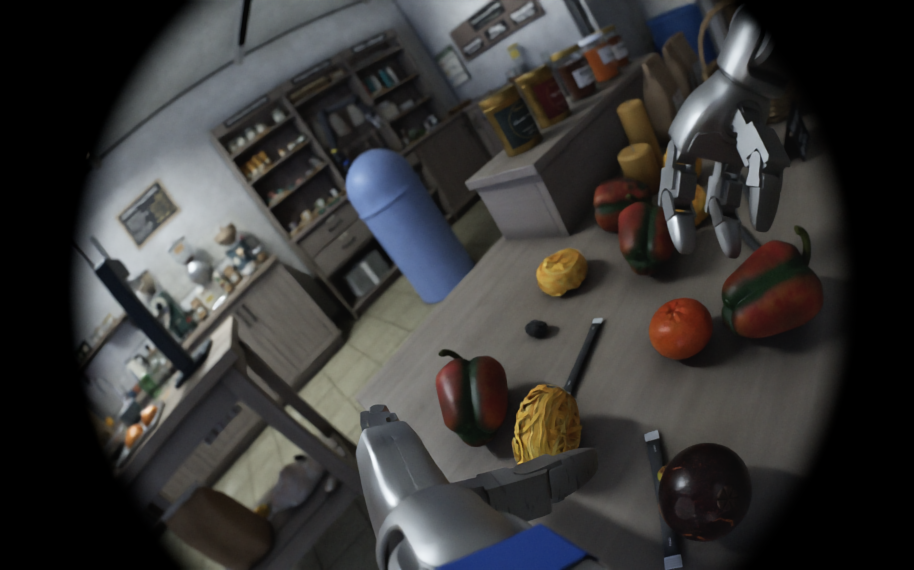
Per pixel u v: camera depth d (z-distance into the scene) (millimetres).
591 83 670
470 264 2465
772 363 229
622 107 542
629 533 207
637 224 374
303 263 3043
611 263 461
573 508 248
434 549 99
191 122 2334
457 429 320
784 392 206
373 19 3191
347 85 3099
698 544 172
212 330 2134
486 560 85
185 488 1980
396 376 543
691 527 152
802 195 323
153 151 2171
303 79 2656
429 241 2228
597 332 383
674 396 270
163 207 2275
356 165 2054
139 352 2184
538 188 548
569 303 450
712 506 147
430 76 3673
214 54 2107
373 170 2009
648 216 377
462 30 3090
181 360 856
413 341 598
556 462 184
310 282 3118
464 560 87
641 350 329
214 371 776
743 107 205
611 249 484
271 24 2341
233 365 833
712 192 286
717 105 214
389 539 134
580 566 76
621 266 444
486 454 339
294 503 1121
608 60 699
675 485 168
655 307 359
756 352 246
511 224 660
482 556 88
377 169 2012
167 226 2322
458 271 2367
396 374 547
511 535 104
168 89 2000
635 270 383
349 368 2410
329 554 1203
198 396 749
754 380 231
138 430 696
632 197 415
